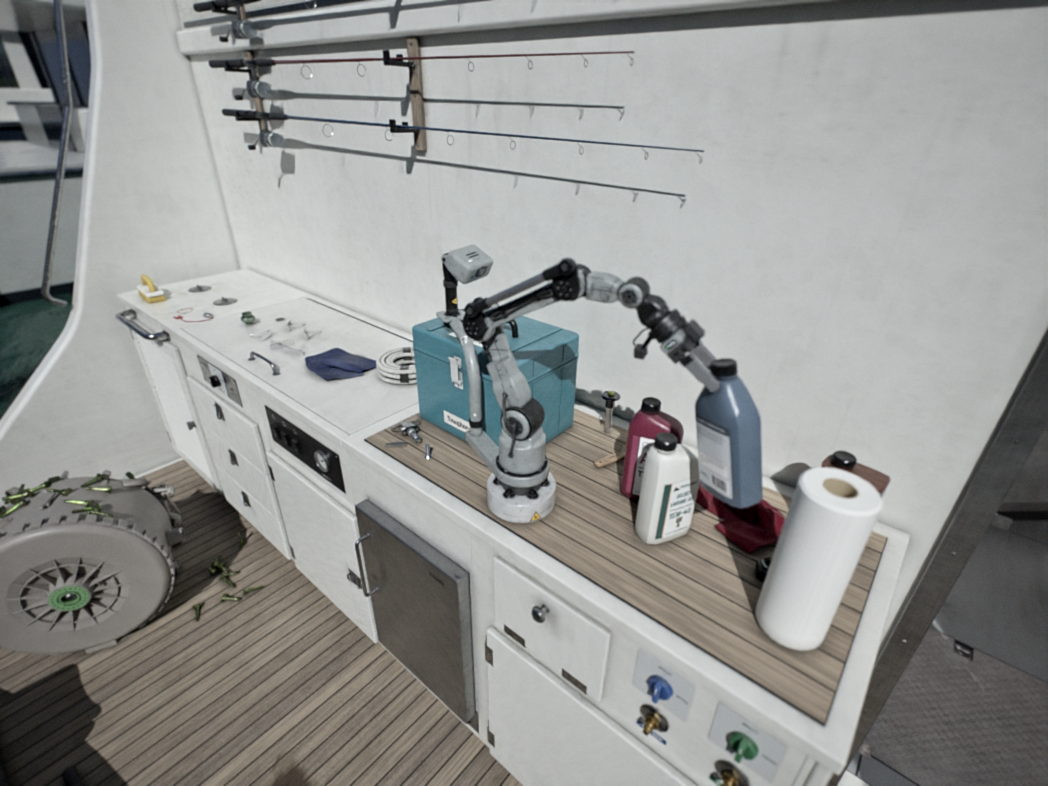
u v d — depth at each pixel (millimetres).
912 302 929
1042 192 779
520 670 1148
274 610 1940
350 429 1366
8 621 1605
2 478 2240
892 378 992
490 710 1323
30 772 1461
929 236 882
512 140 1252
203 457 2299
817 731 724
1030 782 1489
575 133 1229
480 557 1122
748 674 789
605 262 1302
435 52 1406
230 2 1769
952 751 1558
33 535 1536
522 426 986
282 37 1755
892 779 1489
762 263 1067
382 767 1490
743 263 1091
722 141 1033
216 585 2034
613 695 991
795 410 1131
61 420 2333
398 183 1689
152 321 2053
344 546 1570
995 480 935
